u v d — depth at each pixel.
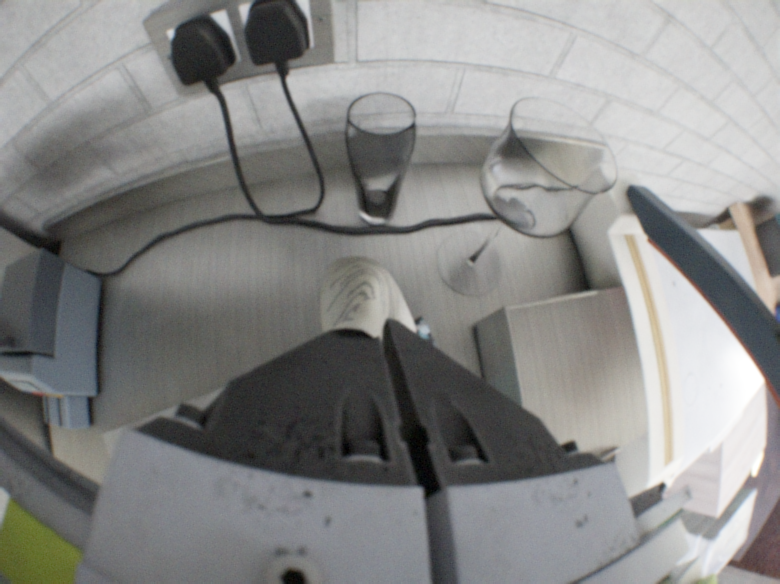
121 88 0.163
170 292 0.308
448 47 0.221
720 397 0.365
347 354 0.068
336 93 0.264
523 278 0.345
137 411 0.262
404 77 0.255
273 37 0.141
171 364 0.285
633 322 0.262
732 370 0.385
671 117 0.276
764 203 0.533
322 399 0.050
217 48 0.135
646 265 0.284
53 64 0.087
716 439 0.355
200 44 0.126
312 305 0.318
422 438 0.050
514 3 0.166
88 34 0.090
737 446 0.480
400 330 0.091
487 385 0.071
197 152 0.291
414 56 0.230
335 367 0.061
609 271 0.297
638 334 0.258
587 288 0.349
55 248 0.337
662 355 0.251
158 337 0.292
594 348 0.251
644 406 0.236
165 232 0.323
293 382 0.052
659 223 0.227
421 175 0.375
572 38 0.194
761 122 0.195
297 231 0.341
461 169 0.384
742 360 0.395
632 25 0.155
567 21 0.175
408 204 0.361
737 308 0.139
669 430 0.226
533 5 0.165
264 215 0.332
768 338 0.103
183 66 0.136
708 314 0.418
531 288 0.342
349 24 0.187
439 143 0.343
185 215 0.338
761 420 0.508
